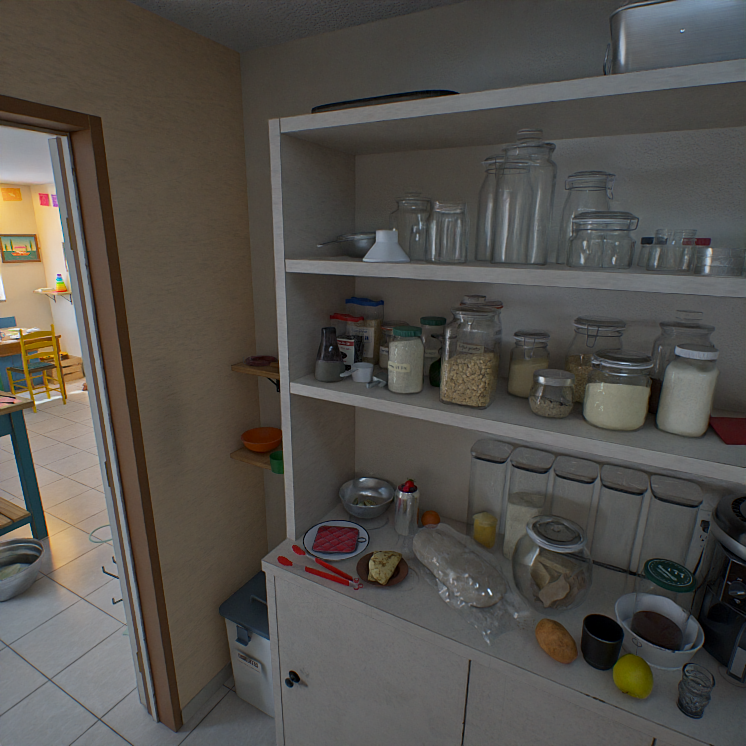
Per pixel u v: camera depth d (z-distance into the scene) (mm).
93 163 1230
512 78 1221
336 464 1654
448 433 1557
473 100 942
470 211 1354
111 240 1297
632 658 993
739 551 996
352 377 1371
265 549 2121
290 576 1363
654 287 870
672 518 1288
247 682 1863
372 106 1045
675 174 1106
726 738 907
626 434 1012
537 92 885
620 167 1155
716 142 1056
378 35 1359
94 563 2708
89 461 3935
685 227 1121
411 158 1399
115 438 1489
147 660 1729
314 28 1403
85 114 1189
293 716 1548
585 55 1134
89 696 1918
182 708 1800
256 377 1906
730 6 754
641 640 1053
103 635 2217
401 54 1341
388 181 1450
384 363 1470
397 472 1693
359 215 1525
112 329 1360
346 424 1676
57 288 5903
